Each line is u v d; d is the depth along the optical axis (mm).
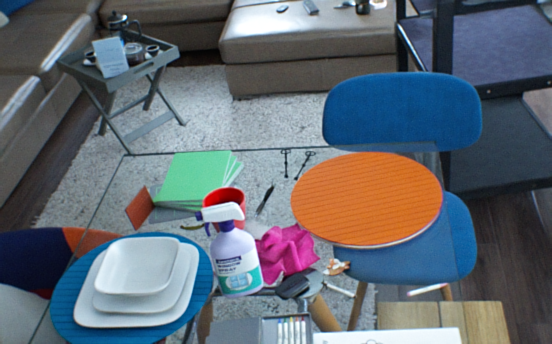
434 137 2106
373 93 2056
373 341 1353
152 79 3508
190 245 1628
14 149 3195
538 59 2360
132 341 1432
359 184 1754
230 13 3766
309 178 1803
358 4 3389
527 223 2623
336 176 1795
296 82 3569
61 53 3645
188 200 1761
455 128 2076
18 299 1732
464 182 2582
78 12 4099
